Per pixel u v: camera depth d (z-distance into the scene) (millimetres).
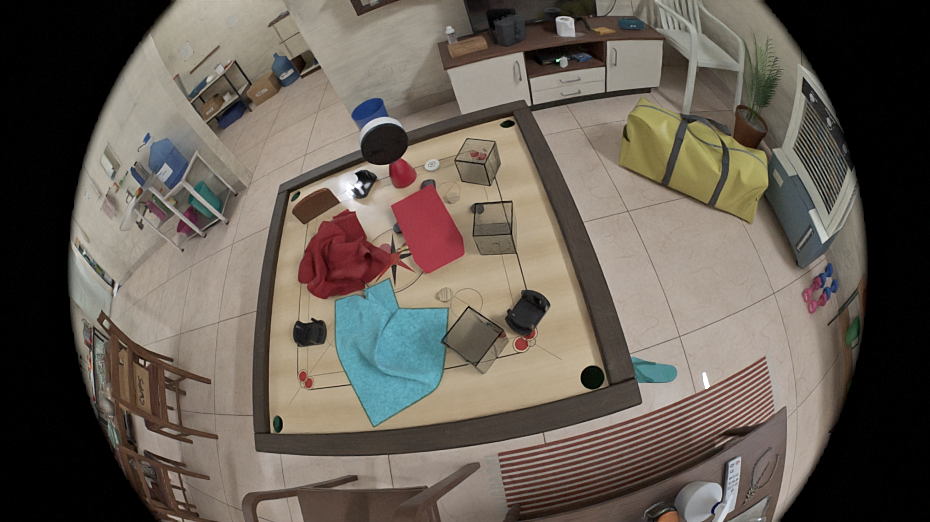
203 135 1758
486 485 1050
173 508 741
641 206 1402
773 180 1051
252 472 1229
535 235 698
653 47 1374
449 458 1127
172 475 1262
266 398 661
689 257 1238
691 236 1275
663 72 1819
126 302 2485
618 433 1020
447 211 758
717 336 1062
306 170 2131
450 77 1524
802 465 509
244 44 2599
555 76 1580
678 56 1750
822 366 732
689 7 1229
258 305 779
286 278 818
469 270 698
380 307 681
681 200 1363
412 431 556
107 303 2702
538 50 1695
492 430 528
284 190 971
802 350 853
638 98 1730
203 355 1647
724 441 859
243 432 1345
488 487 1045
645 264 1280
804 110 599
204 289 1913
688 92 1453
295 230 892
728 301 1104
